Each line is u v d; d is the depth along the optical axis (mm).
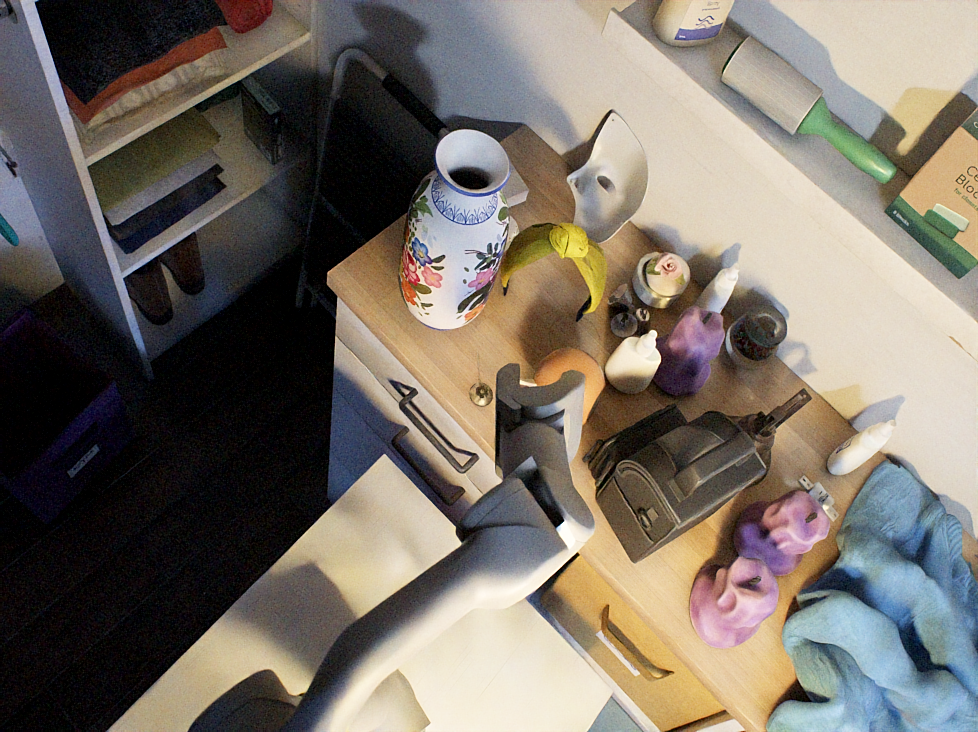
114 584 1813
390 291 1170
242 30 1611
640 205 1189
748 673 1019
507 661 1028
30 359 1900
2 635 1726
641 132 1205
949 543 1108
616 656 1229
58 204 1666
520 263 1098
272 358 2132
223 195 1822
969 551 1159
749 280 1212
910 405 1128
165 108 1496
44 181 1642
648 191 1259
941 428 1112
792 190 912
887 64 902
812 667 986
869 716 980
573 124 1295
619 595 1057
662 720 1242
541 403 801
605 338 1204
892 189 935
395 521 1081
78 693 1705
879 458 1201
